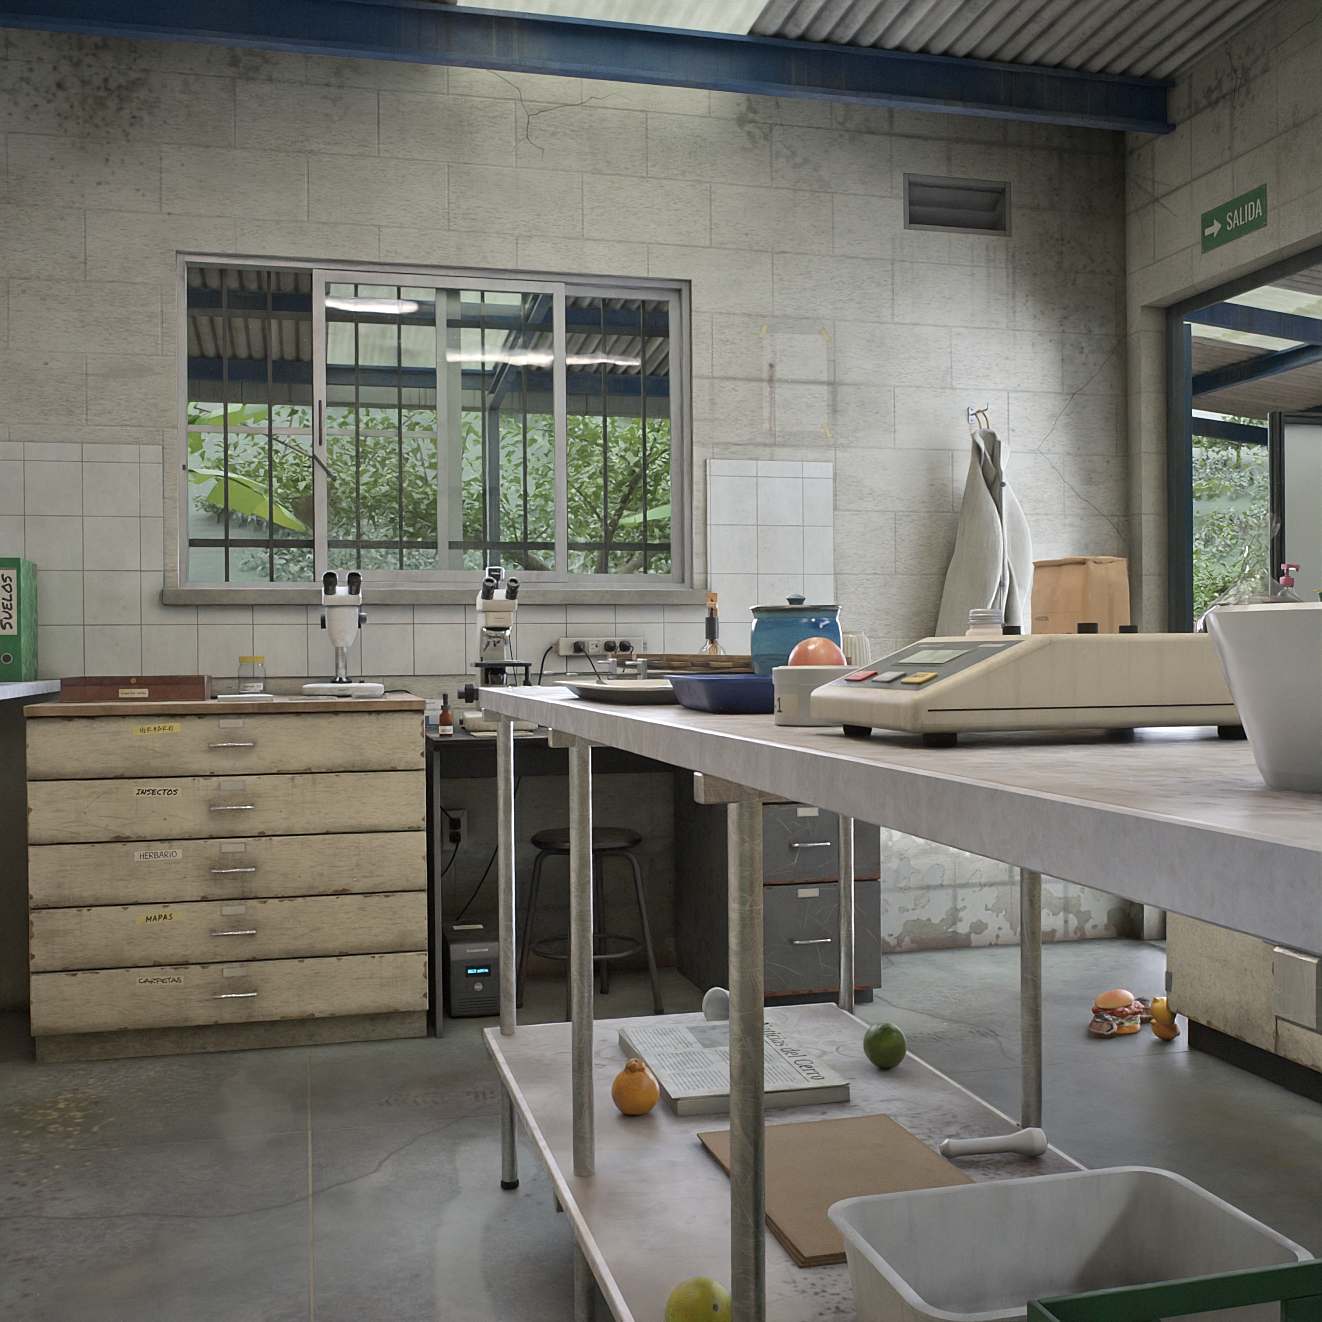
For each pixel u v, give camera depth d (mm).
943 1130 1988
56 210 3843
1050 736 1001
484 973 3698
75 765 3269
